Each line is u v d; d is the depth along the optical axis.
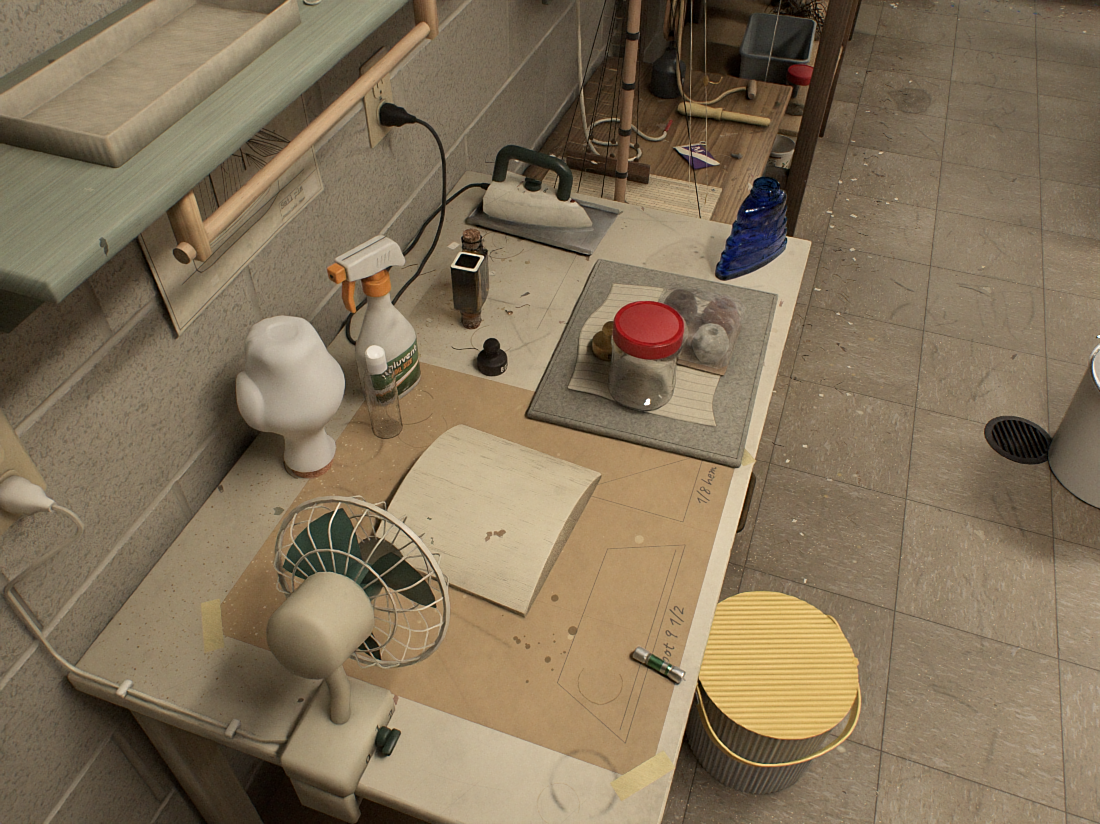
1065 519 2.004
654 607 0.957
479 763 0.839
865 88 3.394
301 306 1.172
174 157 0.603
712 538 1.020
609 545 1.011
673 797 1.571
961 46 3.649
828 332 2.429
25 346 0.764
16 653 0.845
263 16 0.752
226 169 0.949
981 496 2.045
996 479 2.081
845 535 1.964
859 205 2.853
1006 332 2.438
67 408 0.827
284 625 0.710
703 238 1.420
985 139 3.144
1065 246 2.713
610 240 1.413
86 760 0.986
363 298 1.335
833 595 1.859
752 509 2.010
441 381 1.189
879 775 1.604
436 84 1.390
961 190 2.919
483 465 1.036
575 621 0.944
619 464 1.094
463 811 0.810
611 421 1.127
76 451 0.852
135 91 0.659
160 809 1.160
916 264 2.643
